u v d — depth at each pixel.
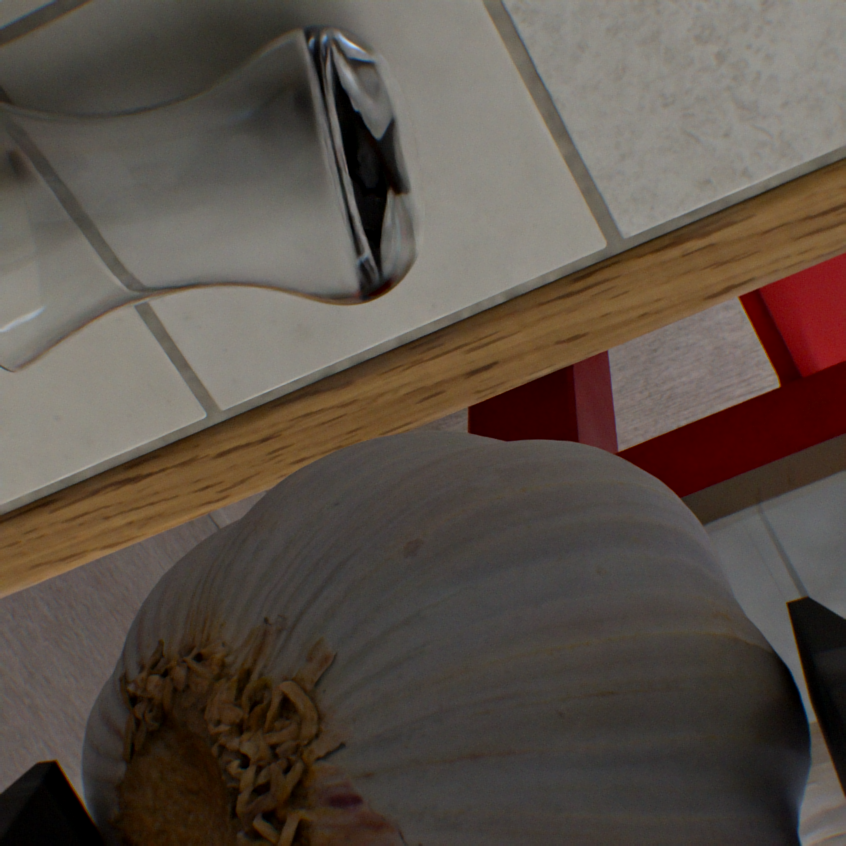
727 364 1.481
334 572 0.121
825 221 0.405
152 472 0.446
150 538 1.357
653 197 0.404
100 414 0.439
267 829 0.116
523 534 0.121
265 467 0.445
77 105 0.396
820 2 0.379
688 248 0.409
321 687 0.119
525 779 0.112
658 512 0.127
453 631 0.117
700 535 0.130
